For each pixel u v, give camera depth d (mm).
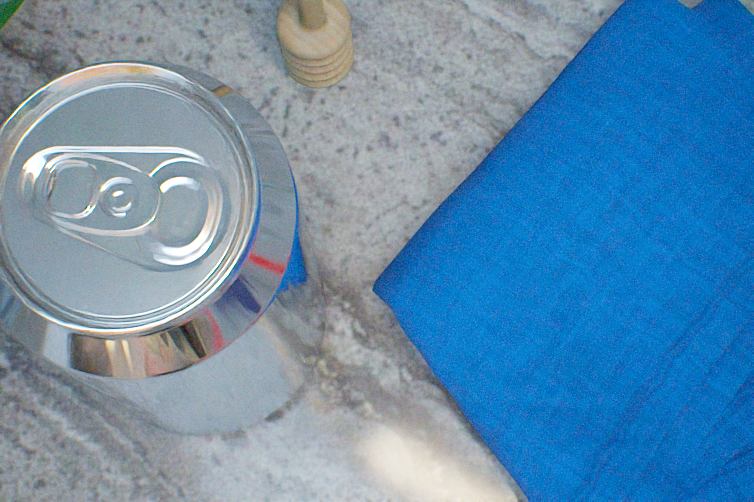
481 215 371
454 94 402
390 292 372
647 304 370
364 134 400
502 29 406
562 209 371
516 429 358
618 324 368
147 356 269
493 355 363
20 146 272
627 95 380
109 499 378
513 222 370
